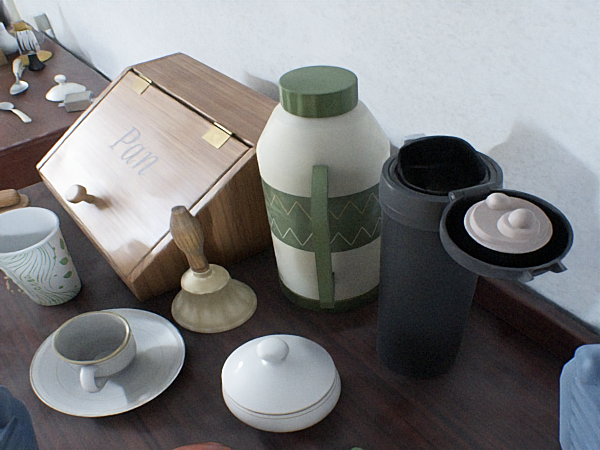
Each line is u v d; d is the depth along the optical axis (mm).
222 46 795
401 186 357
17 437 122
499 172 362
